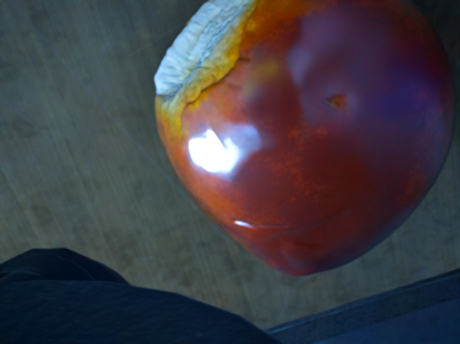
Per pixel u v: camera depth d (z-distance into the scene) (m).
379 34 0.195
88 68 0.235
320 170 0.199
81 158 0.251
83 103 0.240
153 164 0.256
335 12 0.192
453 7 0.245
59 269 0.105
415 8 0.210
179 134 0.208
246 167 0.199
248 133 0.194
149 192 0.262
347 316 0.538
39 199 0.256
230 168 0.201
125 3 0.226
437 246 0.297
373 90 0.195
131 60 0.236
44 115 0.240
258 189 0.202
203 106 0.199
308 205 0.205
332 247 0.222
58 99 0.238
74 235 0.266
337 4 0.193
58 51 0.230
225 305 0.295
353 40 0.192
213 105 0.197
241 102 0.193
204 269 0.284
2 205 0.255
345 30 0.192
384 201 0.214
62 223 0.263
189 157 0.208
